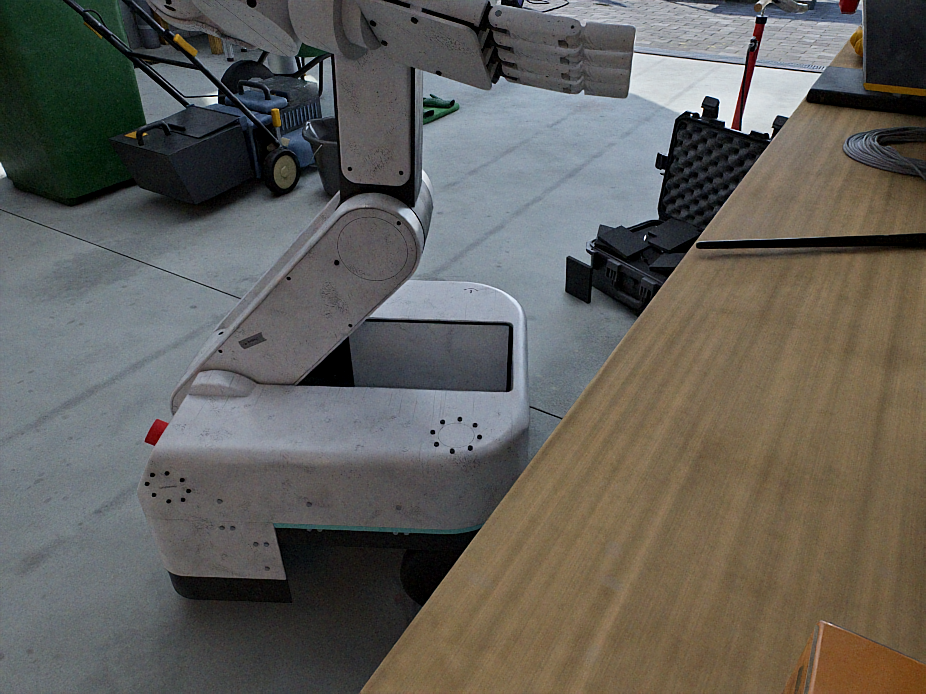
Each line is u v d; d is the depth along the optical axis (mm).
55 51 2286
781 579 206
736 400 275
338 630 1136
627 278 1932
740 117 2615
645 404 273
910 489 237
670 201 2121
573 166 2913
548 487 236
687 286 351
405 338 1246
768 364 295
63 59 2314
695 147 1999
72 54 2333
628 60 410
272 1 446
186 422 988
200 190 2398
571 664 184
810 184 463
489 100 3733
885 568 210
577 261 1952
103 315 1926
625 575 207
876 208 431
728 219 418
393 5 414
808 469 244
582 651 187
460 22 419
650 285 1830
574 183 2756
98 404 1609
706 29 5334
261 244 2295
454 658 185
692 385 283
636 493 234
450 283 1324
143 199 2593
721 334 314
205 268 2155
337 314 986
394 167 896
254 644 1116
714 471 243
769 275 360
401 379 1302
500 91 3882
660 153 2098
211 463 947
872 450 252
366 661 1092
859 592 203
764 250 384
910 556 214
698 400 275
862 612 198
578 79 448
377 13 430
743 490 236
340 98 848
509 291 2049
